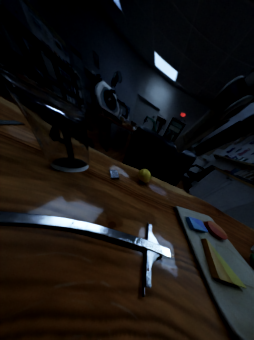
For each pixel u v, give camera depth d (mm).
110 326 108
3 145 220
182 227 241
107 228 149
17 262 114
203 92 3686
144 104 4755
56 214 148
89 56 4439
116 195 225
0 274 109
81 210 164
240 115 2609
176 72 3519
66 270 116
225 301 164
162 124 4982
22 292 105
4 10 1555
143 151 491
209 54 2624
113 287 120
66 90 2030
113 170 293
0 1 3795
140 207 229
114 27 3930
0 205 142
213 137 146
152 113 4877
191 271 173
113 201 206
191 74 3280
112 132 2715
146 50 3608
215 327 147
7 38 3303
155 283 139
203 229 235
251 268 237
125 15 3267
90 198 188
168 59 3309
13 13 3909
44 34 3105
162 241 185
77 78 3733
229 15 2101
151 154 495
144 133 453
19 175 179
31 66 1073
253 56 2391
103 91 1402
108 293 117
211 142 148
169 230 214
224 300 164
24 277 109
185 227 228
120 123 1696
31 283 108
